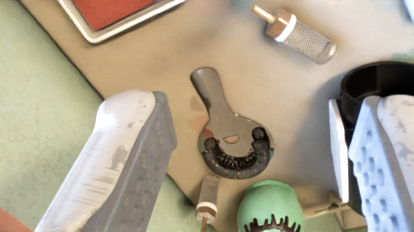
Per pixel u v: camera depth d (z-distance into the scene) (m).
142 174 0.059
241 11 0.316
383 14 0.300
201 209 0.419
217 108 0.387
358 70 0.325
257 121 0.394
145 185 0.059
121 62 0.370
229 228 0.534
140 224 0.058
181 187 0.488
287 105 0.374
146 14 0.311
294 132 0.396
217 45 0.341
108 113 0.064
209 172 0.460
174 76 0.372
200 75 0.363
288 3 0.306
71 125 0.362
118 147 0.057
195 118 0.404
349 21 0.308
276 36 0.304
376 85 0.337
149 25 0.338
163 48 0.352
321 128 0.387
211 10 0.320
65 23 0.350
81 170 0.055
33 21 0.362
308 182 0.445
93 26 0.332
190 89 0.379
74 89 0.383
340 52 0.327
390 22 0.303
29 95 0.327
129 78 0.382
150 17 0.333
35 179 0.304
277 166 0.435
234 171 0.429
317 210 0.477
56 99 0.355
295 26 0.318
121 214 0.052
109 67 0.376
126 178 0.053
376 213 0.055
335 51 0.328
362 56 0.327
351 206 0.376
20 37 0.340
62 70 0.376
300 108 0.374
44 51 0.362
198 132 0.418
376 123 0.056
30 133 0.315
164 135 0.068
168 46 0.350
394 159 0.051
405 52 0.318
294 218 0.409
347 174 0.319
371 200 0.055
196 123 0.409
